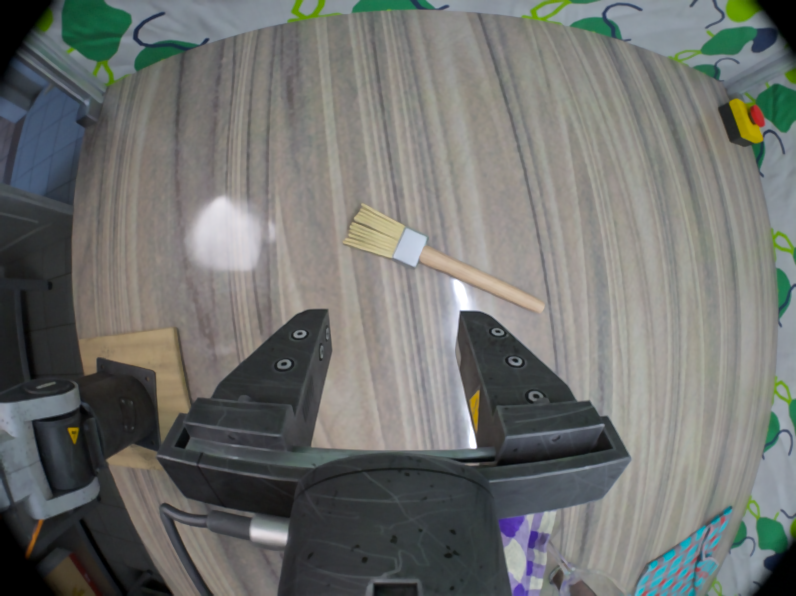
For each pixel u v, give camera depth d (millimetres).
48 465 129
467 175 318
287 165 303
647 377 337
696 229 347
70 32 152
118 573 912
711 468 356
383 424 310
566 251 327
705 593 382
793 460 282
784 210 330
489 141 320
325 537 58
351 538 57
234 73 296
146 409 262
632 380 335
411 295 313
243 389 114
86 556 689
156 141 288
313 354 134
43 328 910
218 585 290
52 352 915
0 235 596
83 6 132
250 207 300
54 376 914
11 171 859
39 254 905
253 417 94
